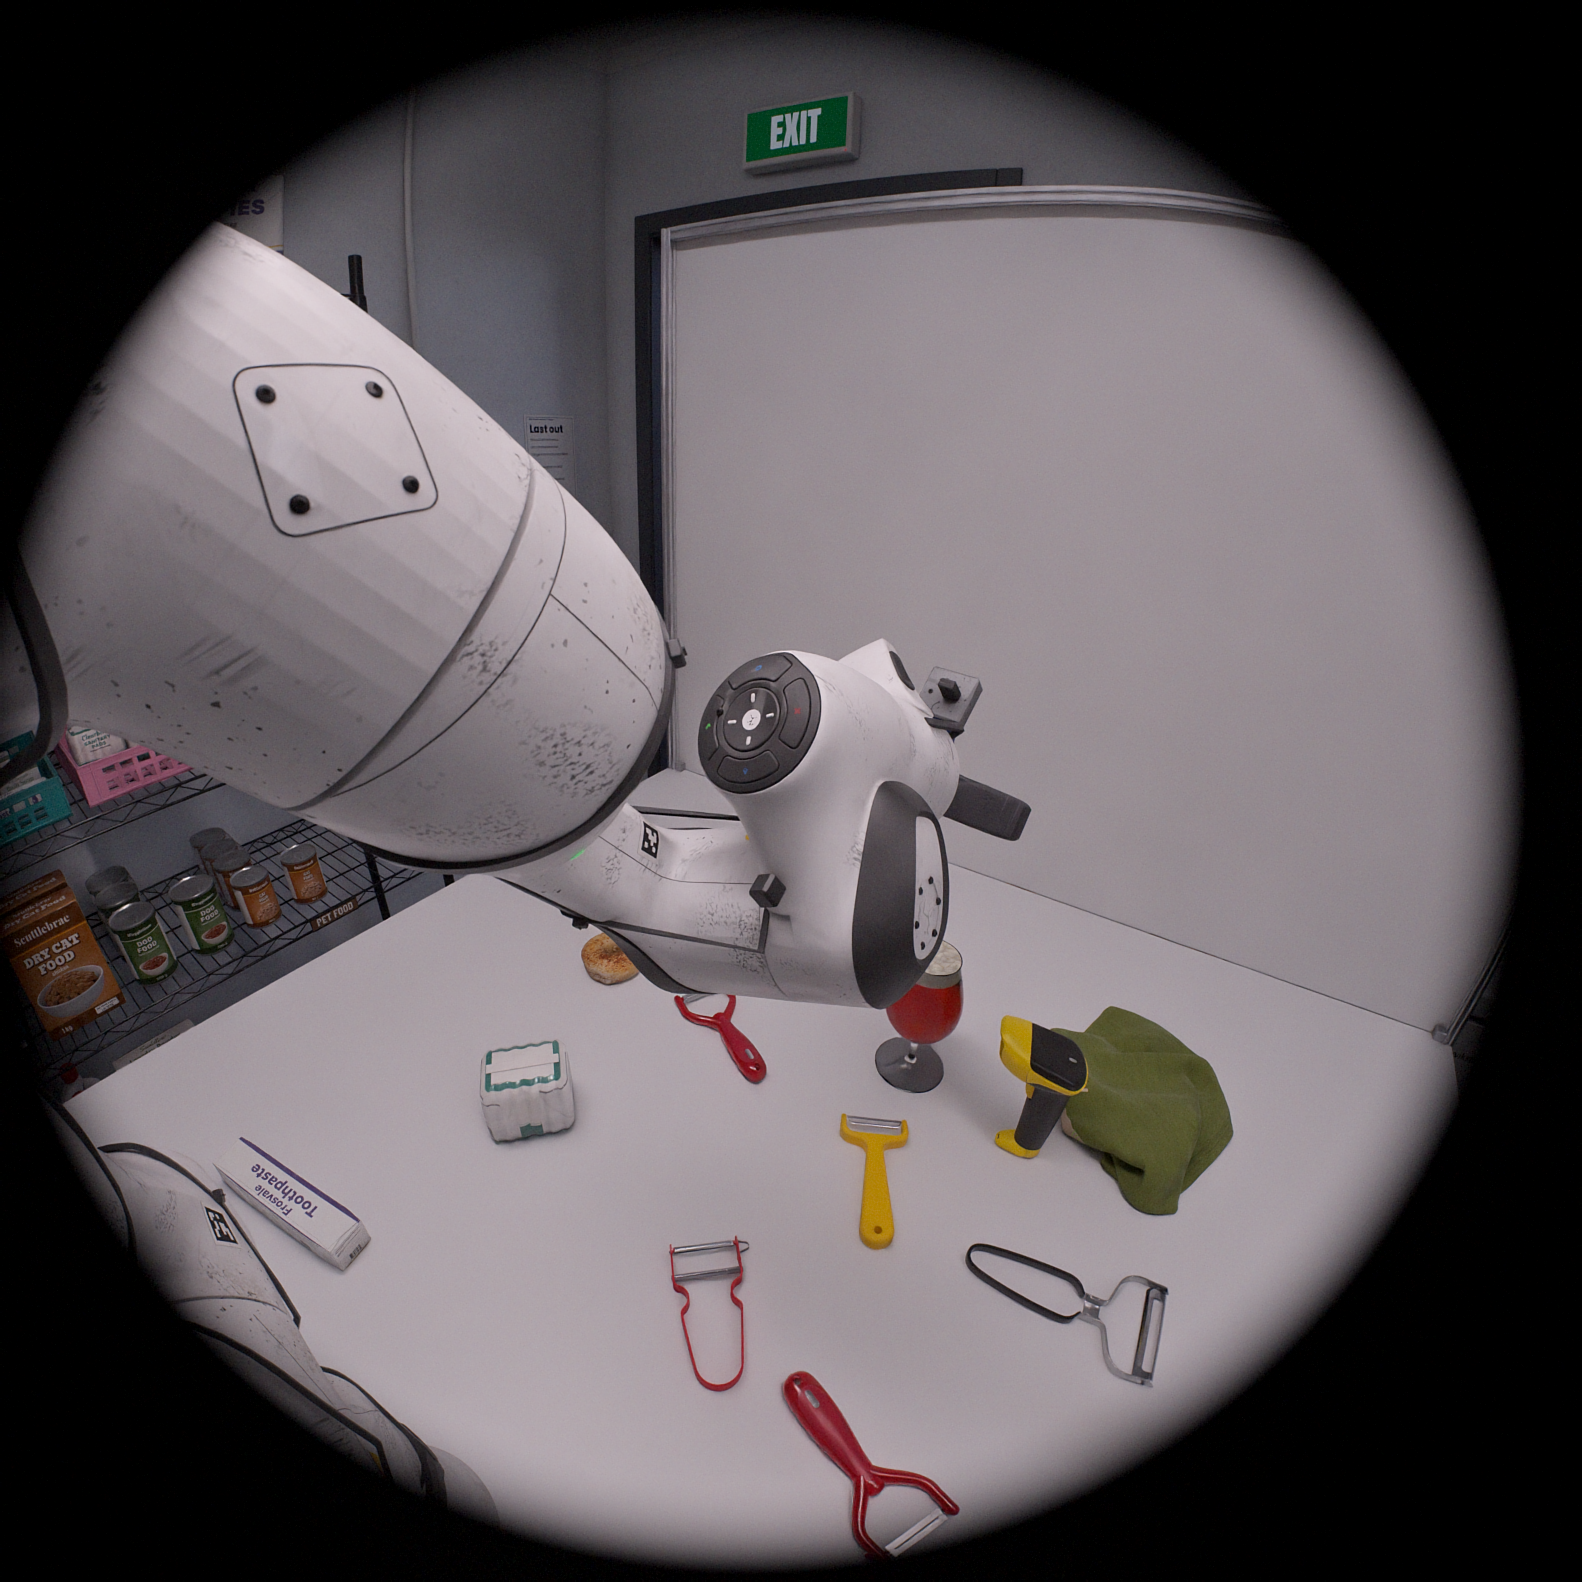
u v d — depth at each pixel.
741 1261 0.604
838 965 0.308
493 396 1.854
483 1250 0.596
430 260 1.562
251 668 0.112
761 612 1.257
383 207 1.409
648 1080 0.786
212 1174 0.625
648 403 2.123
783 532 1.171
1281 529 0.769
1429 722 0.736
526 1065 0.694
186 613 0.102
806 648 1.230
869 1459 0.457
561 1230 0.621
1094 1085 0.737
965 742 1.123
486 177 1.593
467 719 0.138
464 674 0.133
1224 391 0.748
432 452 0.123
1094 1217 0.641
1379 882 0.832
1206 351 0.742
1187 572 0.851
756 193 1.691
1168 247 0.716
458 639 0.135
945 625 1.070
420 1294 0.553
